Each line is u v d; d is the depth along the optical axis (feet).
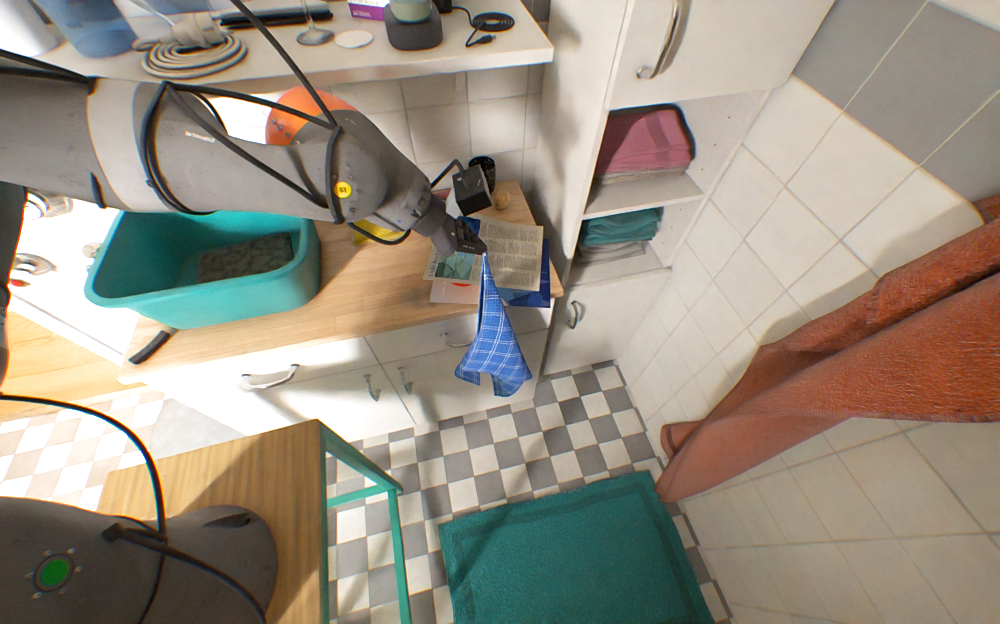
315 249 2.911
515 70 2.888
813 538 2.771
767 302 2.760
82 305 3.702
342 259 3.077
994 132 1.523
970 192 1.624
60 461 4.719
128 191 1.271
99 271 2.354
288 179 1.274
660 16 1.784
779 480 2.979
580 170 2.618
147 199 1.314
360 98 2.784
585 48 2.213
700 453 3.171
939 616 2.061
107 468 4.678
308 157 1.310
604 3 1.930
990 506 1.762
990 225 1.354
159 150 1.232
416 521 4.386
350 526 4.352
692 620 3.873
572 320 4.062
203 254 3.045
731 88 2.197
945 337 1.352
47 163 1.145
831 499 2.564
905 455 2.069
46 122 1.116
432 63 1.886
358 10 2.109
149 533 1.329
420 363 3.428
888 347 1.528
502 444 4.876
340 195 1.404
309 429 2.386
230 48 1.821
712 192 3.002
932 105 1.687
